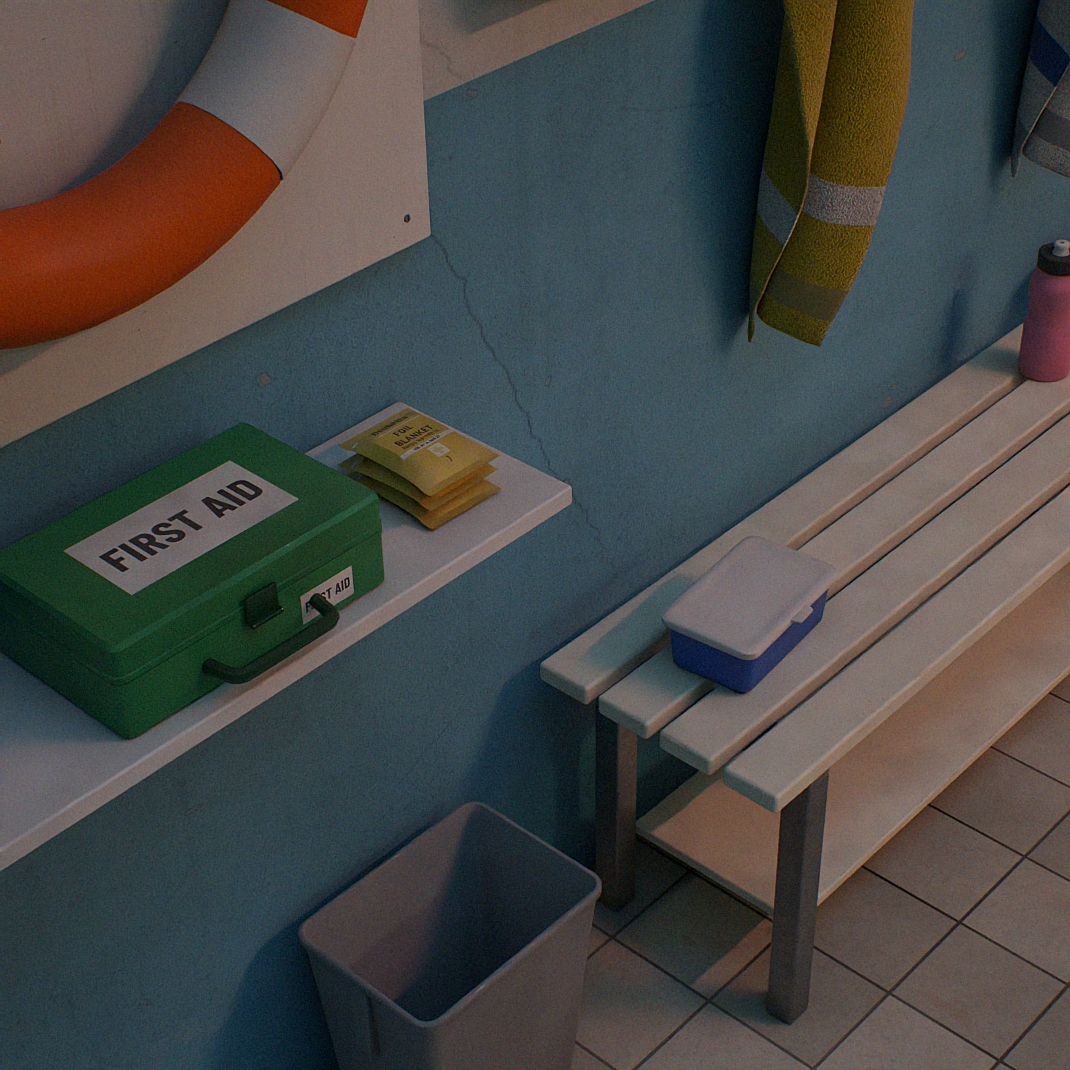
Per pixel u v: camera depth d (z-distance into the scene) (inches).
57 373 60.24
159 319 62.46
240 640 60.14
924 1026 90.14
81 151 57.68
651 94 78.11
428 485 66.19
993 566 90.44
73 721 59.18
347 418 72.12
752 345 91.12
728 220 85.63
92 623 57.26
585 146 76.29
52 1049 73.55
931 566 90.54
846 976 92.64
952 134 97.41
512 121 72.53
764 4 81.42
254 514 61.56
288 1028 84.59
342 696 78.36
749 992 91.98
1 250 52.40
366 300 70.42
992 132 100.41
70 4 55.44
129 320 61.56
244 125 56.88
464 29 68.76
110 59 57.18
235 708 59.96
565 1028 85.33
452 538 66.40
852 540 92.31
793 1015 90.08
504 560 83.02
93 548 60.26
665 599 88.95
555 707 90.59
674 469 90.26
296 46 57.05
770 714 82.68
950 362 107.01
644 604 88.68
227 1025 81.20
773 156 83.26
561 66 73.39
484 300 75.35
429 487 66.18
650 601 88.85
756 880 90.99
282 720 76.13
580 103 75.05
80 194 55.33
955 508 94.24
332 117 64.65
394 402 73.74
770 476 97.14
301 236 65.71
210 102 56.94
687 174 82.04
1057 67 96.73
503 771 89.41
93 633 56.88
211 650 59.33
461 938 88.54
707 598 84.53
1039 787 102.77
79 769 57.45
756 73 82.91
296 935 82.36
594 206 78.18
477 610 82.98
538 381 79.92
